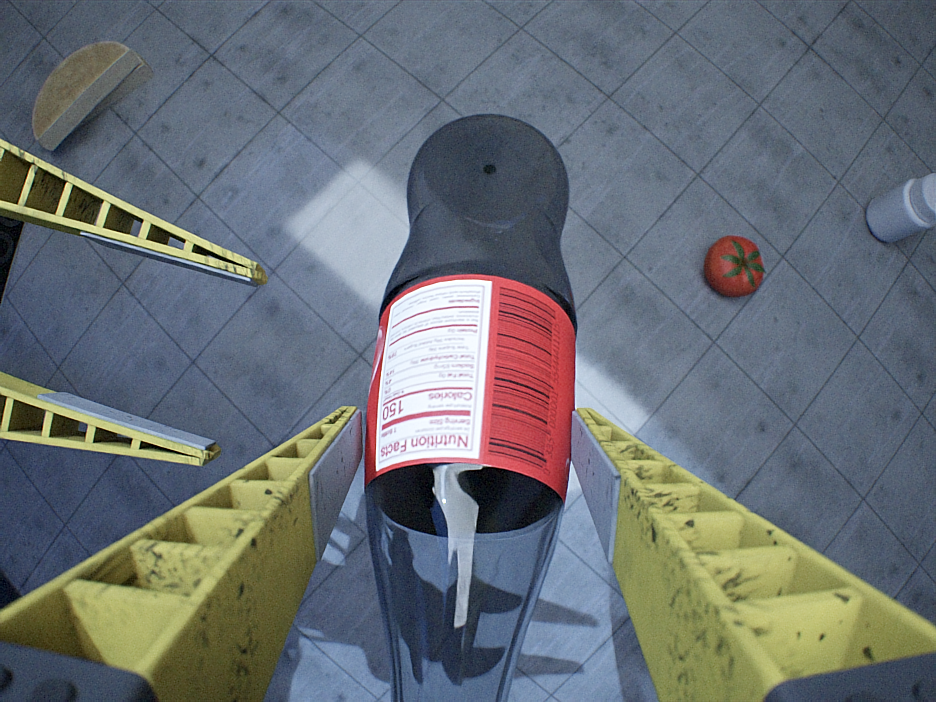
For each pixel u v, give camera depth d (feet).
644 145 1.894
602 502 0.381
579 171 1.889
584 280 1.867
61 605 0.195
